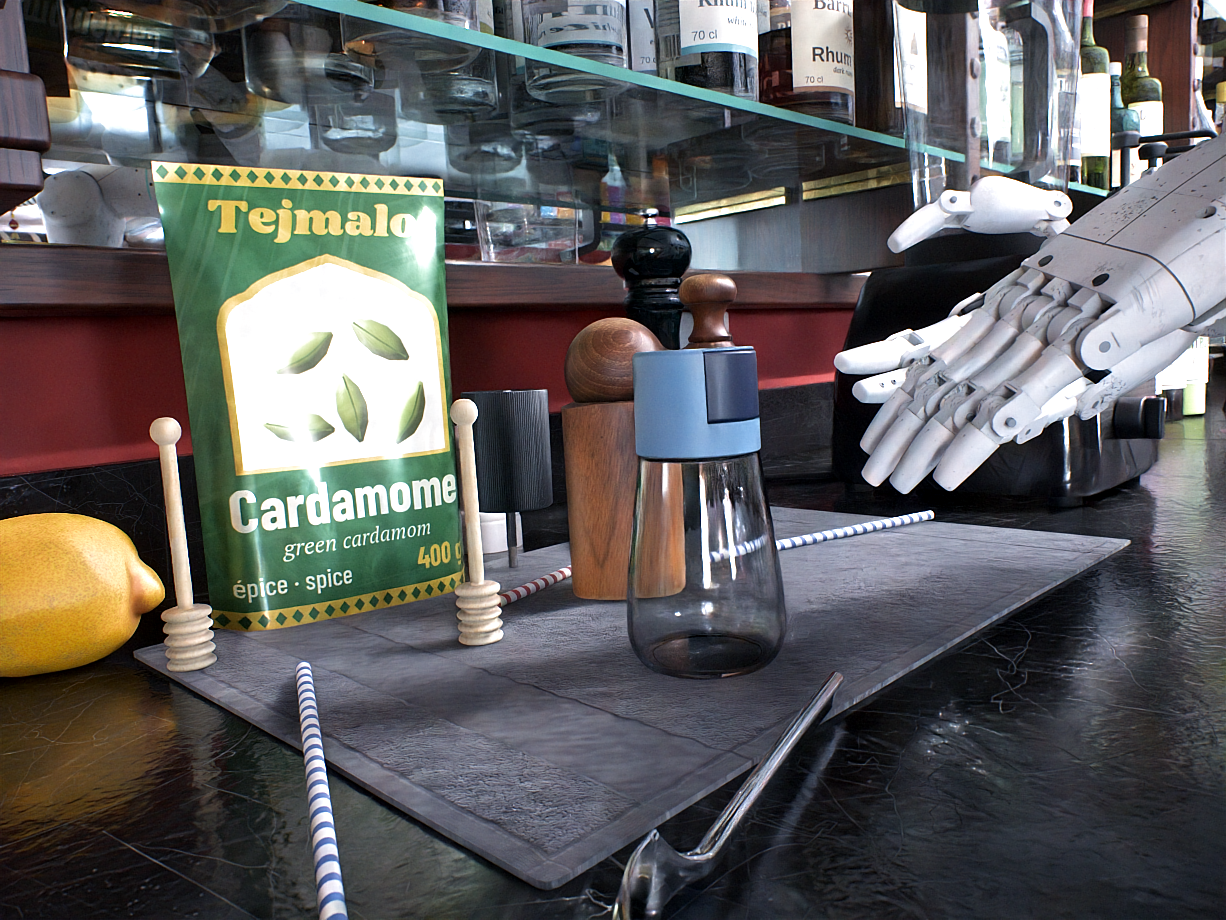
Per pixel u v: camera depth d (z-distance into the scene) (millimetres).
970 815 250
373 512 482
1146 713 309
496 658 396
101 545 410
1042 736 296
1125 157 1082
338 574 471
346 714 342
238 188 462
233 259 449
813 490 810
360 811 272
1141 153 1159
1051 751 285
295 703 356
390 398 485
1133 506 659
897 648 380
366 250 486
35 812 283
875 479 371
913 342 421
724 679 356
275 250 460
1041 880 219
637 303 624
